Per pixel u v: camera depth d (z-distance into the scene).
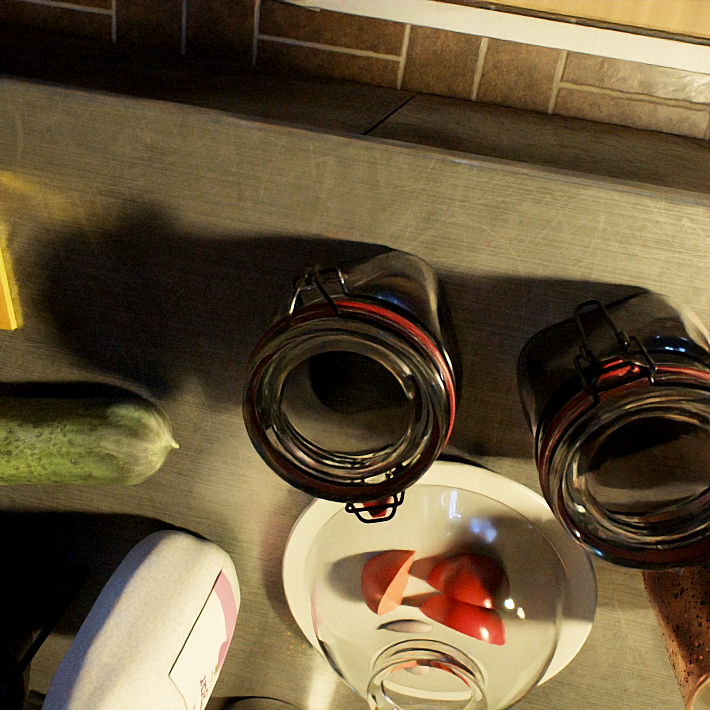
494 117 0.844
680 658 0.337
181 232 0.376
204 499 0.453
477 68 1.133
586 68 1.107
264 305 0.386
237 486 0.443
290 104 0.636
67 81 0.550
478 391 0.387
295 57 1.173
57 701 0.333
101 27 1.205
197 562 0.428
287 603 0.479
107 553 0.488
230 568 0.446
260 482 0.439
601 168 0.536
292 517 0.447
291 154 0.348
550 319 0.362
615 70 1.101
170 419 0.430
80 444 0.389
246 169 0.355
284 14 1.147
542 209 0.339
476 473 0.393
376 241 0.360
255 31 1.166
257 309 0.388
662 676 0.451
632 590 0.426
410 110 0.763
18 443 0.396
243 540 0.462
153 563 0.417
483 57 1.125
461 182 0.340
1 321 0.414
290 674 0.509
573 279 0.351
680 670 0.336
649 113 1.119
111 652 0.360
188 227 0.374
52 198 0.380
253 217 0.366
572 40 0.972
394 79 1.161
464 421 0.396
